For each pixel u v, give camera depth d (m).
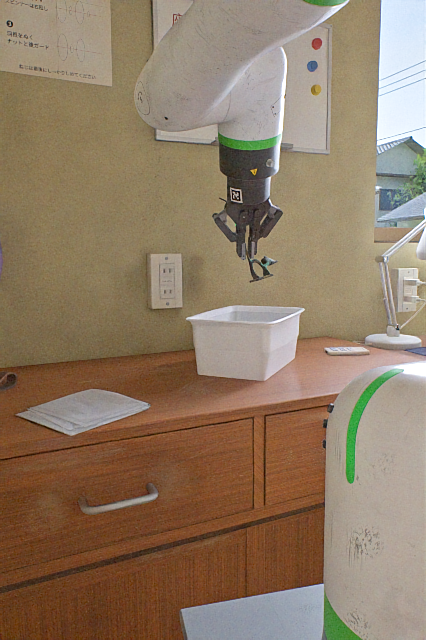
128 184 1.043
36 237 0.982
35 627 0.639
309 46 1.169
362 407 0.285
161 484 0.676
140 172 1.051
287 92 1.160
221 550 0.741
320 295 1.280
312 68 1.165
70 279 1.018
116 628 0.686
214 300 1.158
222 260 1.154
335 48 1.209
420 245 1.300
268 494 0.751
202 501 0.706
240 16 0.437
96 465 0.635
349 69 1.233
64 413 0.676
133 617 0.695
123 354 1.084
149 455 0.663
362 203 1.299
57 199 0.989
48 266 0.998
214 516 0.717
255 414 0.716
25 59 0.935
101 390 0.771
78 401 0.731
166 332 1.119
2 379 0.803
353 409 0.291
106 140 1.014
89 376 0.897
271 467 0.748
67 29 0.958
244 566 0.762
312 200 1.235
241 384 0.829
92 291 1.040
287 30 0.437
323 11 0.409
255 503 0.745
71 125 0.983
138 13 1.010
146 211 1.066
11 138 0.942
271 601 0.460
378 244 1.338
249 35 0.456
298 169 1.208
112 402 0.722
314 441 0.775
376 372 0.302
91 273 1.034
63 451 0.615
